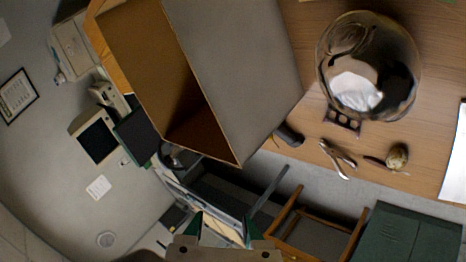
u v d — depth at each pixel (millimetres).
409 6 267
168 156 673
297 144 652
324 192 2142
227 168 3251
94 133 1733
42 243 1747
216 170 3514
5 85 1353
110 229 2513
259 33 409
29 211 1693
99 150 1794
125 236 2693
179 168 670
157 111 612
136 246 2786
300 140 647
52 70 1718
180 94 655
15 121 1508
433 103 337
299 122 632
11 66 1366
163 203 3086
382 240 1398
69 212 2079
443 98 314
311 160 703
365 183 1689
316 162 693
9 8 1162
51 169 1880
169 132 649
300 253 1745
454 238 1087
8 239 1155
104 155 1837
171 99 637
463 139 308
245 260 153
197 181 3363
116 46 496
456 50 246
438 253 1085
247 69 402
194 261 146
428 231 1257
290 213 2568
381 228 1472
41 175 1795
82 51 1439
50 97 1764
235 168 3079
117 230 2592
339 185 1926
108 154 1855
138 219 2816
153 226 2999
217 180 3350
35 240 1641
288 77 496
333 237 2153
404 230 1370
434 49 279
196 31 315
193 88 683
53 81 1753
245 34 385
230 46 366
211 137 549
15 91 1451
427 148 398
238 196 3008
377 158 521
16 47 1356
